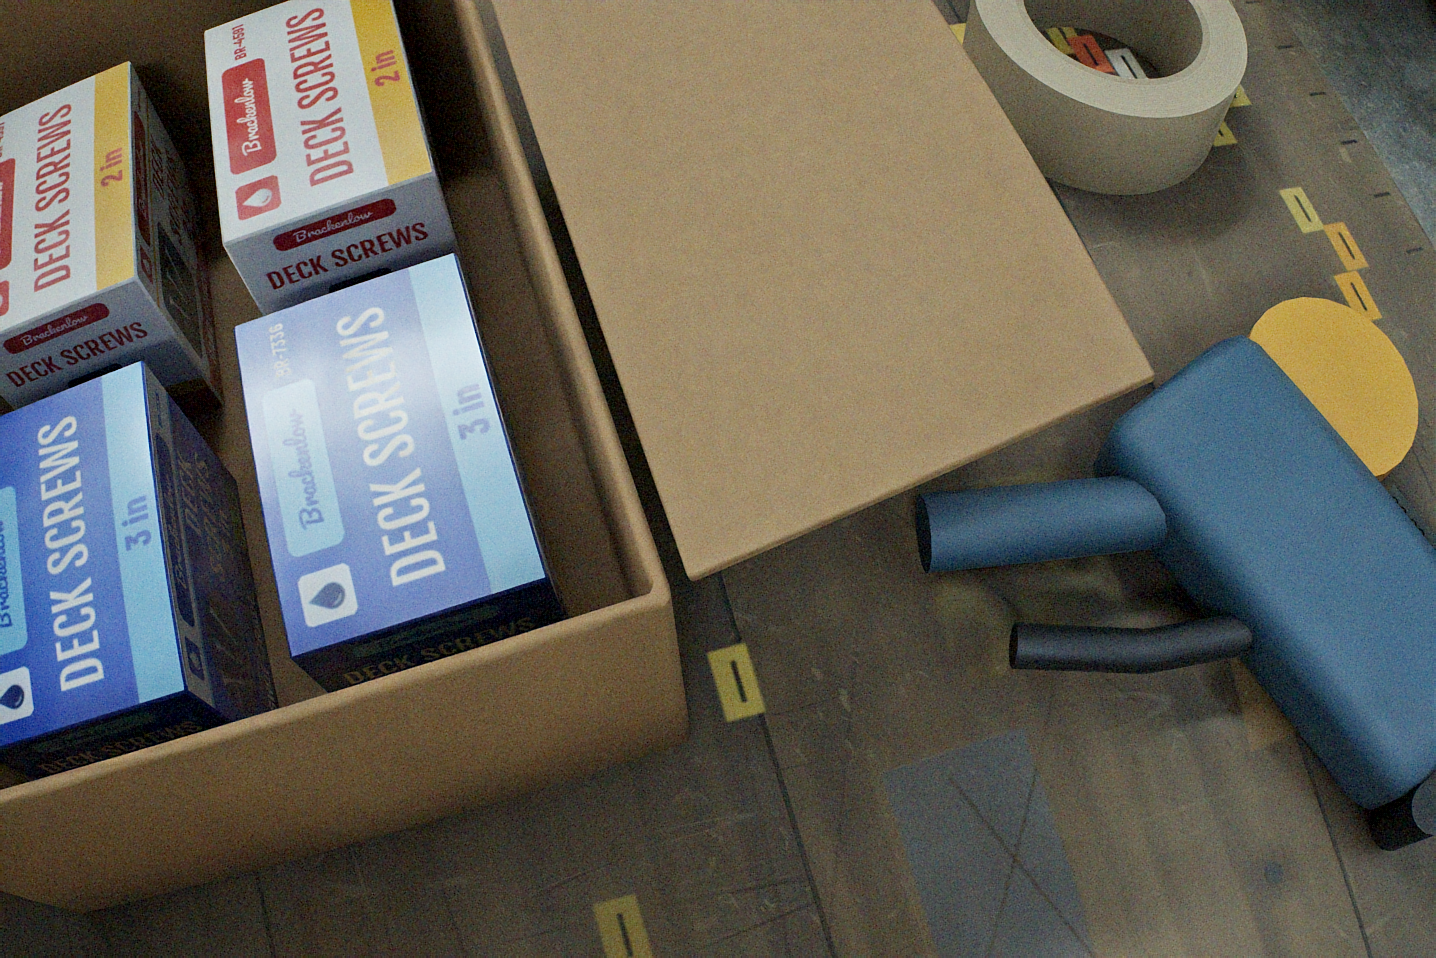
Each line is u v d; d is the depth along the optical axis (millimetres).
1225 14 447
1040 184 270
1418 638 343
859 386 265
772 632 394
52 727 290
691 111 301
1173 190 466
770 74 299
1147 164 447
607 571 398
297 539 312
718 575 402
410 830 369
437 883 362
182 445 357
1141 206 463
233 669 342
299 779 289
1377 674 339
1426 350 435
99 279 350
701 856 365
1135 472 378
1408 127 1616
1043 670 387
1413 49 1692
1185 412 377
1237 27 444
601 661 281
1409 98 1643
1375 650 342
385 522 314
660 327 283
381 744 284
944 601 397
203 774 265
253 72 384
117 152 372
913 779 373
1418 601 348
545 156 309
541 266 315
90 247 355
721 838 367
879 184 280
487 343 434
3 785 329
